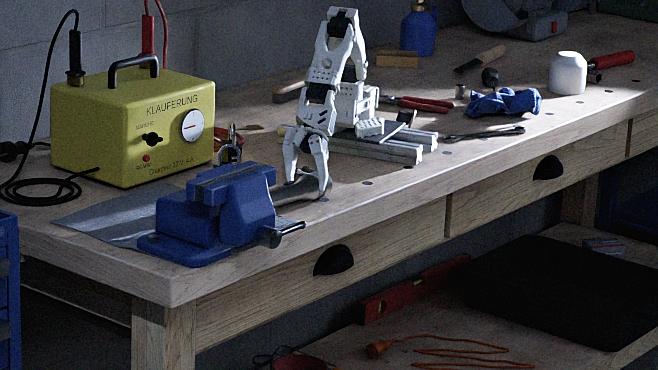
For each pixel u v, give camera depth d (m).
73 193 2.638
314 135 2.637
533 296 3.758
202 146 2.773
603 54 3.688
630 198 4.924
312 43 3.483
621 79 3.483
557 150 3.269
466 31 3.844
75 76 2.675
